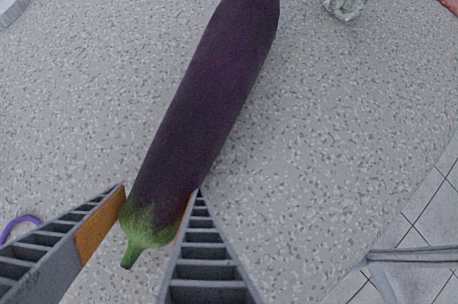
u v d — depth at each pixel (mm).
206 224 114
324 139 185
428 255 525
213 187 175
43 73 215
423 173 174
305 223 165
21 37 235
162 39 222
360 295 910
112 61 216
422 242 967
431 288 891
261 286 152
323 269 154
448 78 203
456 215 996
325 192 172
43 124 196
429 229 984
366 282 929
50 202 173
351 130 187
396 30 223
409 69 207
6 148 190
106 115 197
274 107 195
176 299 75
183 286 74
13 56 226
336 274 153
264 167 179
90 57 219
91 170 182
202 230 105
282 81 203
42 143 190
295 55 212
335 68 207
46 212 171
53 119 198
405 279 917
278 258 158
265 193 173
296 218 166
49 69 216
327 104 195
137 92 204
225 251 94
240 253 160
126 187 177
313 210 168
